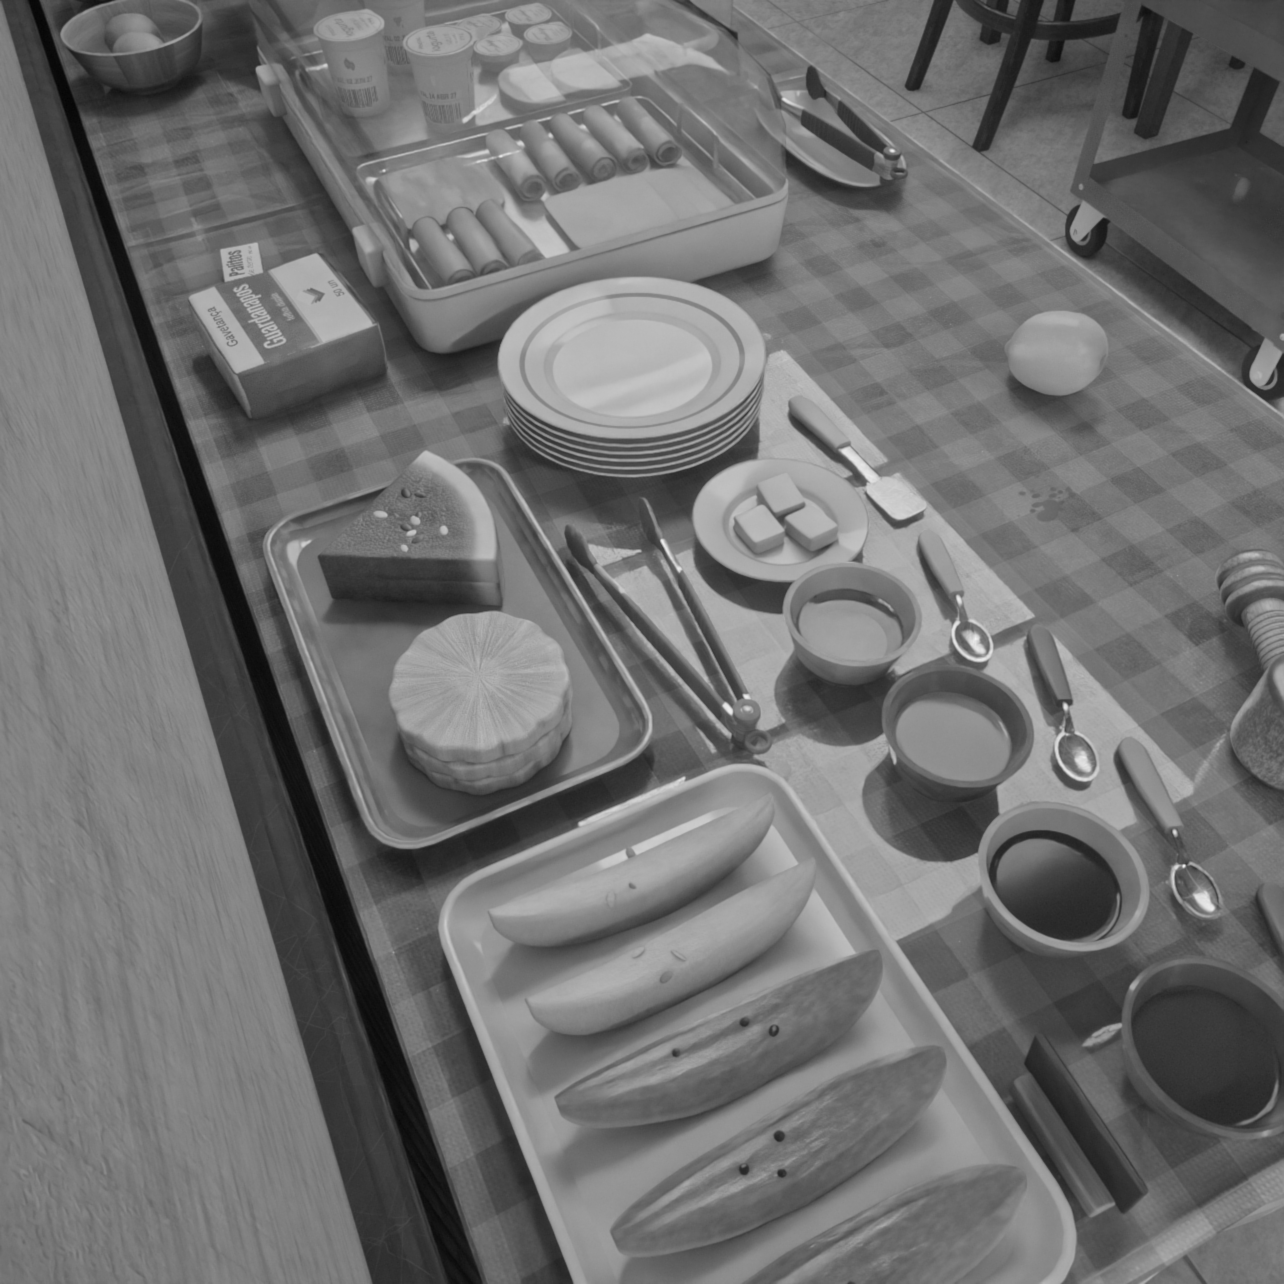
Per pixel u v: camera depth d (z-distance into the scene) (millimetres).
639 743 622
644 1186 490
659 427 744
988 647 676
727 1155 475
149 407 722
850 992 515
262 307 846
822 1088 503
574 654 680
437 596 703
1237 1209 489
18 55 1051
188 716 488
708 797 610
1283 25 1868
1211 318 2180
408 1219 415
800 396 824
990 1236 458
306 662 665
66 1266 156
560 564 710
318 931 489
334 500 753
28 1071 170
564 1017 510
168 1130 228
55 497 375
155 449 694
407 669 625
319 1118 422
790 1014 515
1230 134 2299
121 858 276
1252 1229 1175
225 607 642
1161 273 2281
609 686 661
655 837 599
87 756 281
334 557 681
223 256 954
